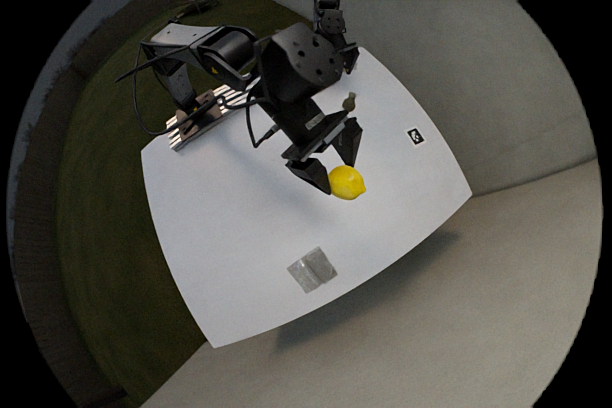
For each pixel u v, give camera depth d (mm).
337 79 137
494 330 209
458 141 1060
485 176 930
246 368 639
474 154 958
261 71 135
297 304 525
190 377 609
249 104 170
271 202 564
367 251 546
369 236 551
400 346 416
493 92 524
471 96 716
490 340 196
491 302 294
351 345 556
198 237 550
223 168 578
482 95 623
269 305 524
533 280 189
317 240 550
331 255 544
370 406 249
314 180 231
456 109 913
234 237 551
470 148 972
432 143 595
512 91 375
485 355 172
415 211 561
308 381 444
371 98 617
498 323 214
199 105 528
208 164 581
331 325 778
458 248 712
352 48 375
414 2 500
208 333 507
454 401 127
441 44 640
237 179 573
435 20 511
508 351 121
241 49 147
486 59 411
